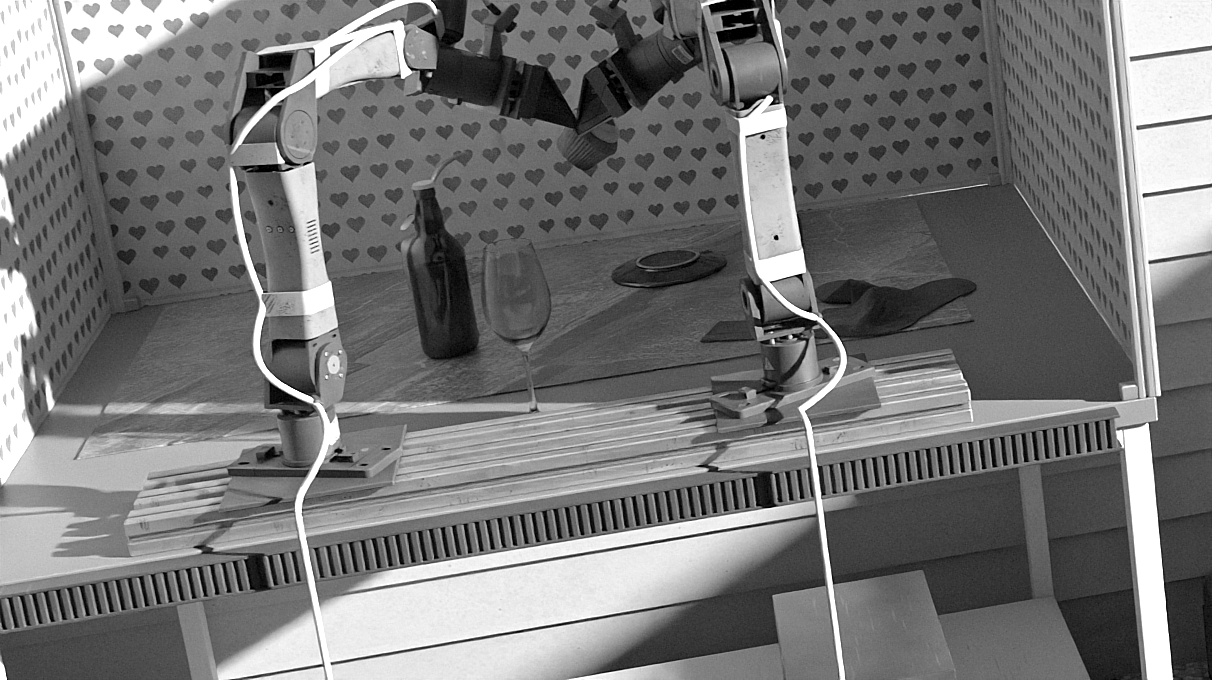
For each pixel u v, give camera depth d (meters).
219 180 3.674
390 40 2.913
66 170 3.525
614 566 4.030
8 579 2.703
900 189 3.879
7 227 3.181
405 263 3.510
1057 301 3.291
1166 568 4.220
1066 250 3.441
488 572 3.993
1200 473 4.194
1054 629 3.929
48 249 3.366
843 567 4.101
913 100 3.848
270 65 2.793
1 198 3.172
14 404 3.098
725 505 2.806
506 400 3.120
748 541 4.066
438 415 3.090
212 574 2.711
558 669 4.049
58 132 3.510
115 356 3.466
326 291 2.792
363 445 2.840
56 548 2.778
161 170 3.654
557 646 4.043
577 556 4.016
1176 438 4.165
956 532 4.129
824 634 3.539
